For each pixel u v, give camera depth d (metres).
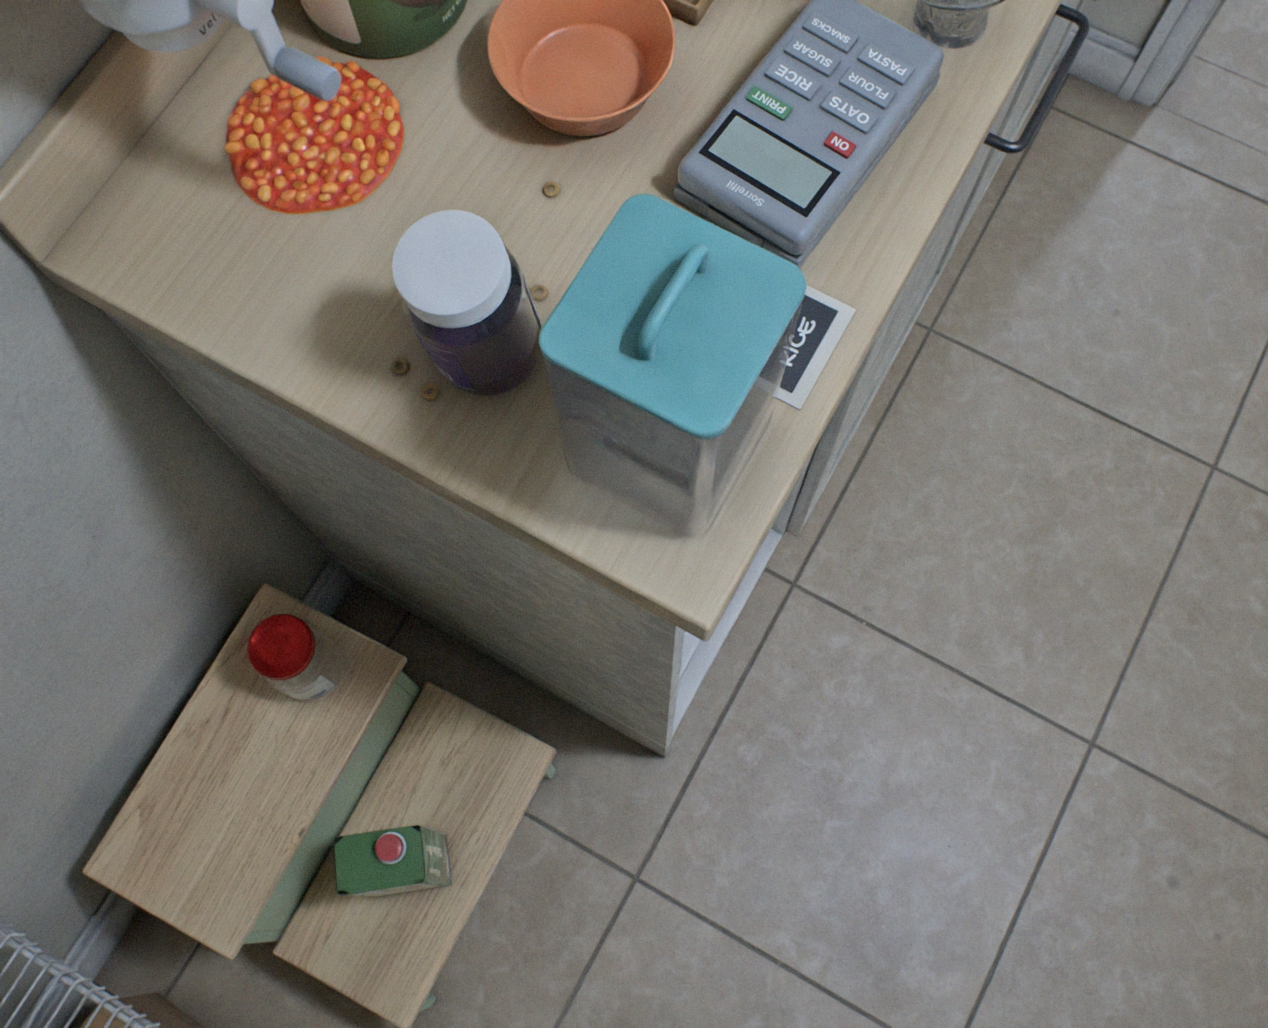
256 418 1.023
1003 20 0.912
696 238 0.642
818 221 0.815
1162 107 1.971
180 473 1.184
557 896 1.592
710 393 0.614
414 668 1.688
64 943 1.458
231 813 1.311
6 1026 1.139
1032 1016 1.544
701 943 1.573
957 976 1.559
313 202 0.860
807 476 1.427
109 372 1.005
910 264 0.849
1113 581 1.723
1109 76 1.953
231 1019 1.547
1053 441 1.790
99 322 0.963
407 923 1.426
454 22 0.907
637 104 0.832
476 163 0.875
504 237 0.856
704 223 0.645
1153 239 1.895
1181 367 1.826
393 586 1.552
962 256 1.887
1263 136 1.953
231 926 1.275
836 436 1.287
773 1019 1.544
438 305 0.696
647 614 0.893
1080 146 1.949
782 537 1.746
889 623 1.705
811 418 0.811
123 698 1.298
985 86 0.893
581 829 1.619
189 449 1.178
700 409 0.611
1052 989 1.554
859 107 0.835
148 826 1.307
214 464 1.235
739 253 0.639
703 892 1.593
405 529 1.121
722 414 0.610
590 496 0.795
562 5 0.888
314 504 1.284
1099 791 1.632
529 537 0.798
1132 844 1.610
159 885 1.288
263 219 0.861
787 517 1.553
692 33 0.909
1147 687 1.675
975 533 1.746
